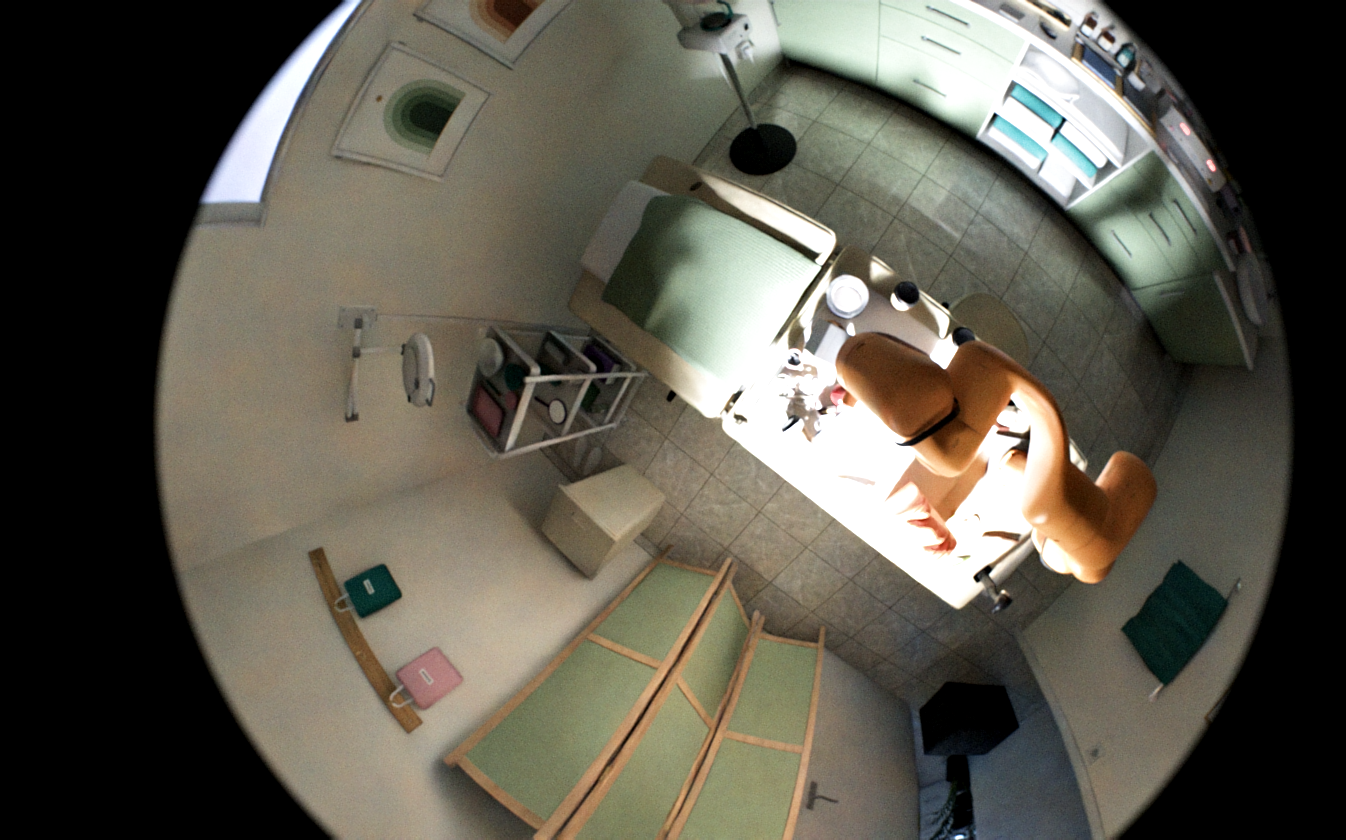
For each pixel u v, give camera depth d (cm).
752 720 109.3
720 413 104.4
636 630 120.4
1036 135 62.6
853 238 134.4
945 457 25.9
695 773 80.4
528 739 59.6
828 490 90.6
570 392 138.3
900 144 114.7
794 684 129.9
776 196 141.1
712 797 70.6
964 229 115.2
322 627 41.0
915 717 161.8
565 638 114.9
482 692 72.8
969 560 79.5
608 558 146.0
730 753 91.8
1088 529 19.0
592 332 180.0
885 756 111.5
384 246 54.5
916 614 153.0
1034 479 24.6
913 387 23.0
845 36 74.8
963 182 108.9
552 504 142.1
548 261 120.0
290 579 39.0
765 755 90.6
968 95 69.2
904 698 162.5
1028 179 91.1
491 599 107.0
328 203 29.0
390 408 87.9
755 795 71.6
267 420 34.8
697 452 177.7
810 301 84.1
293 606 34.4
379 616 64.4
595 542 137.0
